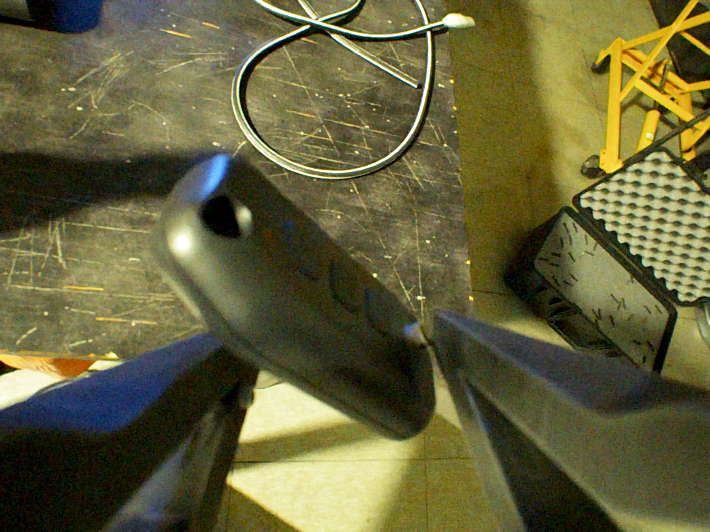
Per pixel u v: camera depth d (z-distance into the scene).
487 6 1.709
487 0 1.724
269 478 0.862
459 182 0.299
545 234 1.177
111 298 0.197
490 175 1.381
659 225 1.140
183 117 0.242
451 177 0.298
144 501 0.064
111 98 0.230
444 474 0.991
